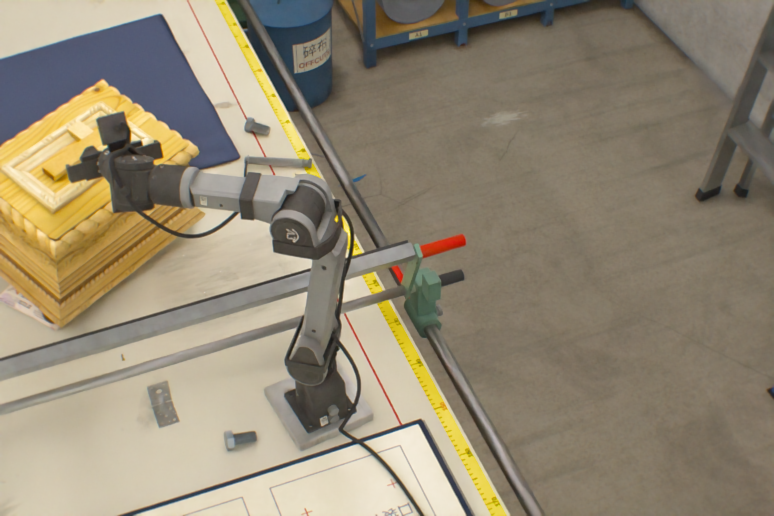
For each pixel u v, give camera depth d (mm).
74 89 2517
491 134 3749
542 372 3043
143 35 2663
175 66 2572
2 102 2489
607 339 3123
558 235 3413
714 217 3466
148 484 1787
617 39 4141
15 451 1829
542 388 3005
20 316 2041
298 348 1732
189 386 1928
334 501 1737
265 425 1871
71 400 1905
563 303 3219
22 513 1744
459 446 1839
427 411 1890
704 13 3885
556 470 2820
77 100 2062
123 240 2032
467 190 3556
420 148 3700
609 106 3856
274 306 2058
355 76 3978
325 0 3689
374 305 2058
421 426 1840
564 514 2729
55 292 1953
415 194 3544
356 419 1856
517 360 3074
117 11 2749
